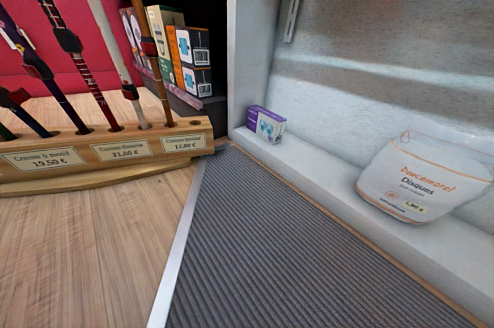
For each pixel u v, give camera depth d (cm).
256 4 42.9
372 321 26.0
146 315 24.9
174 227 36.3
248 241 34.7
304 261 32.4
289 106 59.9
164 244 33.3
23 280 27.1
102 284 27.4
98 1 28.7
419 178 28.4
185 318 24.7
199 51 49.8
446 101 31.7
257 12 44.3
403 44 32.9
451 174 26.1
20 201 38.5
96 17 29.7
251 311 25.9
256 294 27.6
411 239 32.0
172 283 27.8
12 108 32.4
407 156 29.5
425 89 33.1
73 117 38.6
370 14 34.8
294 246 34.6
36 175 40.7
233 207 41.2
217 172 51.2
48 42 81.9
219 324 24.4
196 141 50.3
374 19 34.6
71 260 29.8
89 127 44.0
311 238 36.3
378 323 25.9
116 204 39.8
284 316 25.7
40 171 40.4
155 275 29.0
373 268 32.3
